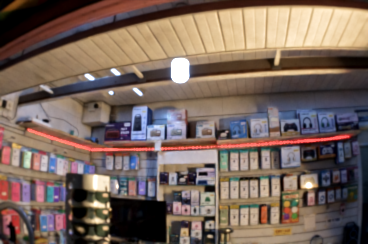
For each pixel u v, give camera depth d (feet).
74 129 9.241
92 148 10.149
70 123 9.004
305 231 7.145
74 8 2.388
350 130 7.032
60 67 4.122
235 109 9.036
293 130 7.628
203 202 7.973
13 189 5.140
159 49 3.735
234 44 3.564
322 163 7.644
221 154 8.456
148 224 7.978
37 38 3.136
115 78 5.322
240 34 3.297
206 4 2.848
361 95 7.789
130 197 9.140
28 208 6.140
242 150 8.305
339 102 8.008
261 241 7.485
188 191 8.209
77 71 4.342
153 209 8.086
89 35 3.249
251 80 7.834
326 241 6.791
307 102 8.373
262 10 2.737
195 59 6.595
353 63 4.016
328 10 2.509
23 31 2.643
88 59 3.928
